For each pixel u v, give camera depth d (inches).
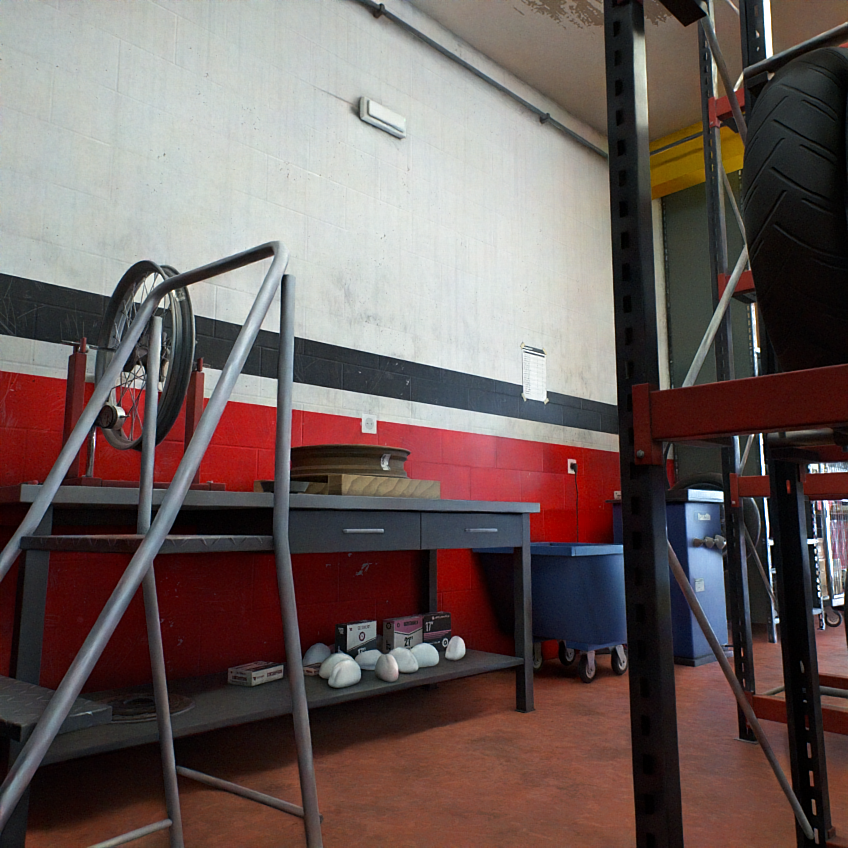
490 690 123.53
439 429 136.05
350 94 129.15
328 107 125.25
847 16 147.27
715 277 104.55
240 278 109.50
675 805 38.46
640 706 39.42
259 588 106.28
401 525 95.38
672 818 38.11
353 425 121.73
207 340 104.60
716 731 99.67
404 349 131.87
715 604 155.46
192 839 65.33
